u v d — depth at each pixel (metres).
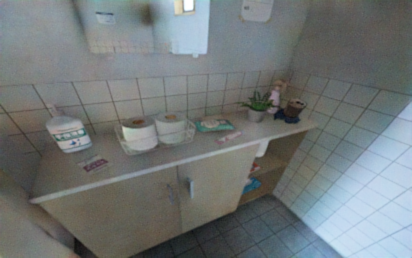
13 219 0.545
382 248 0.848
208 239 1.098
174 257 1.003
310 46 0.864
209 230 1.148
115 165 0.573
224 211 1.143
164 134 0.622
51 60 0.536
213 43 0.723
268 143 1.262
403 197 0.724
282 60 0.947
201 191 0.843
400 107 0.654
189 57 0.715
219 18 0.672
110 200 0.602
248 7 0.693
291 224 1.210
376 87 0.701
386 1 0.612
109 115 0.713
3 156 0.643
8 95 0.537
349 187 0.896
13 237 0.521
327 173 0.975
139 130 0.587
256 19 0.736
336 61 0.790
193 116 0.909
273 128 0.851
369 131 0.756
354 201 0.895
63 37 0.516
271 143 1.237
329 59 0.811
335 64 0.797
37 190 0.474
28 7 0.452
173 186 0.715
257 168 1.088
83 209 0.573
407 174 0.692
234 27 0.720
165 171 0.634
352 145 0.828
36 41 0.496
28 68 0.524
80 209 0.567
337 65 0.791
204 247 1.056
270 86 1.022
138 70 0.661
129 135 0.603
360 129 0.782
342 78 0.790
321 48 0.826
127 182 0.584
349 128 0.818
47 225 0.837
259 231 1.157
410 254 0.760
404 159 0.687
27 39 0.486
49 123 0.545
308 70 0.906
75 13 0.496
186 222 0.990
